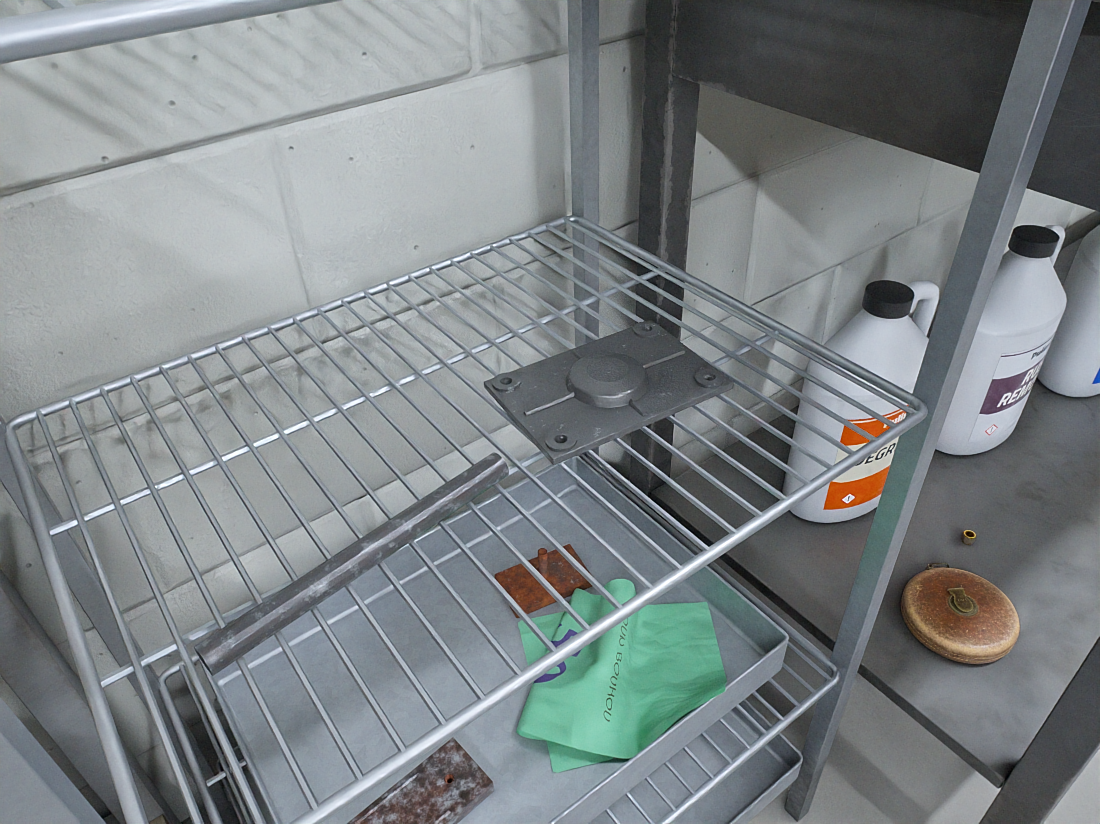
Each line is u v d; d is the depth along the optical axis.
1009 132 0.443
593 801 0.638
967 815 0.942
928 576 0.930
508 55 0.726
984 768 0.788
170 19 0.172
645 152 0.825
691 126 0.802
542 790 0.678
